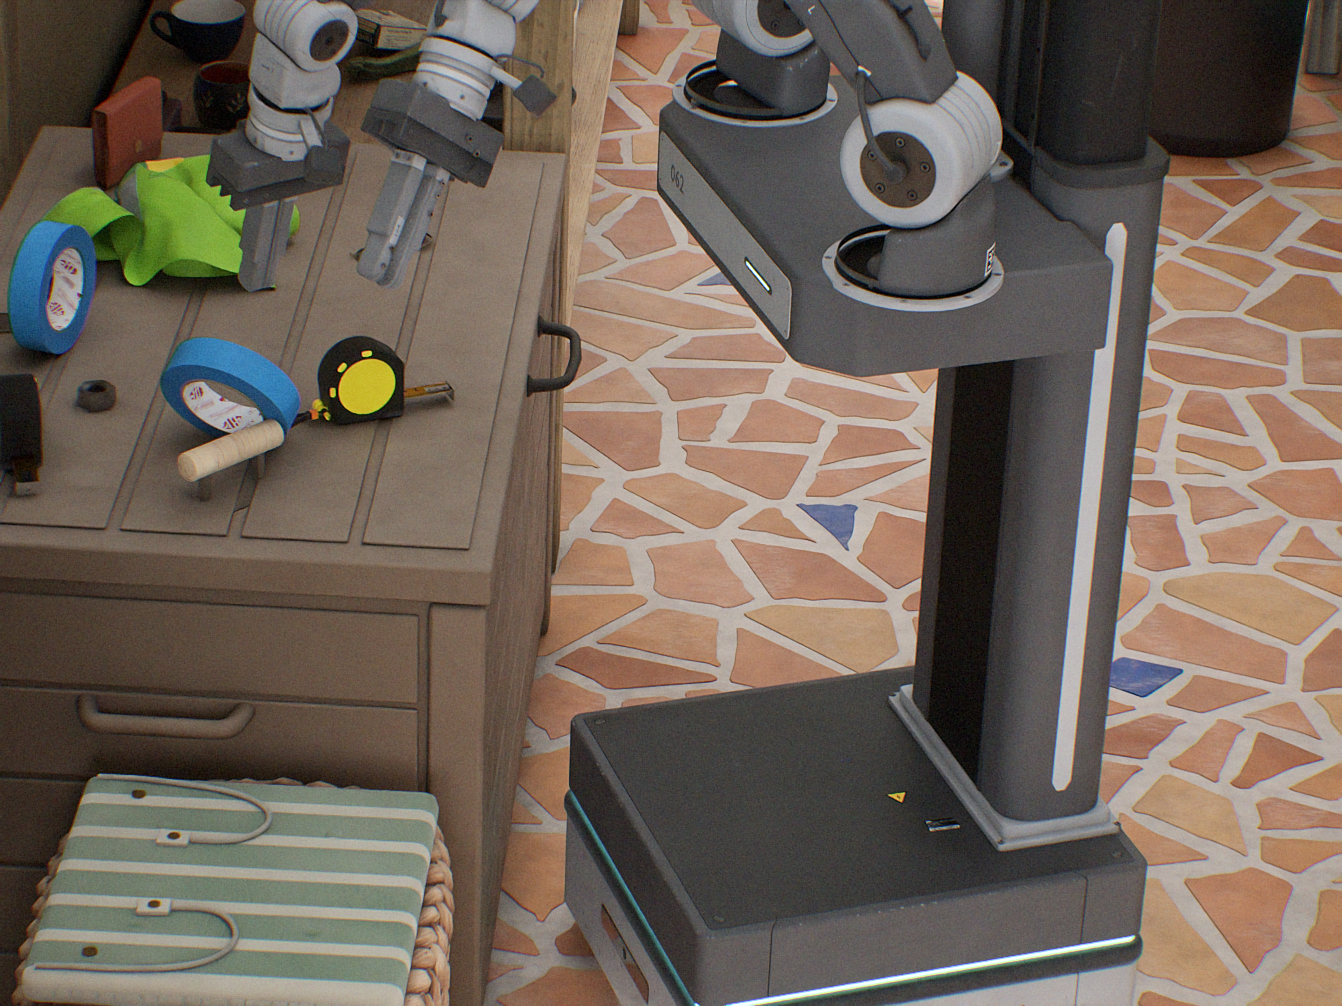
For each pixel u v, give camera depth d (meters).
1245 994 3.749
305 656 3.342
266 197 3.253
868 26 3.009
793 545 4.507
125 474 3.406
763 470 4.666
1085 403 3.318
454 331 3.682
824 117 3.395
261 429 3.384
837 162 3.308
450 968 3.487
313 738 3.381
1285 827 4.013
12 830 3.441
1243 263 5.252
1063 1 3.179
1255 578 4.478
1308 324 5.090
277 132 3.217
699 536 4.517
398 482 3.410
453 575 3.288
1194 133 5.550
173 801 3.242
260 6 3.172
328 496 3.382
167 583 3.305
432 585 3.294
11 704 3.379
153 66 5.242
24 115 4.689
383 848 3.190
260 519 3.341
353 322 3.691
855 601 4.397
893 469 4.682
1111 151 3.223
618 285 5.112
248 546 3.304
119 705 3.374
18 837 3.444
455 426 3.509
